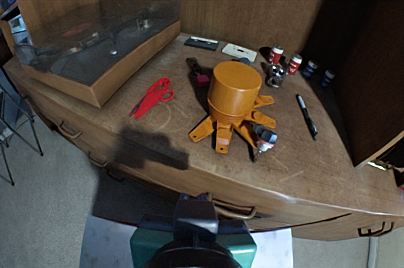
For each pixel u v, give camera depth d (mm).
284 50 454
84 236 219
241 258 72
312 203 207
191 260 52
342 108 344
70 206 713
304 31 379
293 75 426
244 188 236
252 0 373
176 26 428
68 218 663
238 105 224
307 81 419
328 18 313
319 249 654
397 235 368
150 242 72
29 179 726
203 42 470
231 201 331
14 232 438
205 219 79
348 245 628
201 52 444
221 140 251
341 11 276
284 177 231
